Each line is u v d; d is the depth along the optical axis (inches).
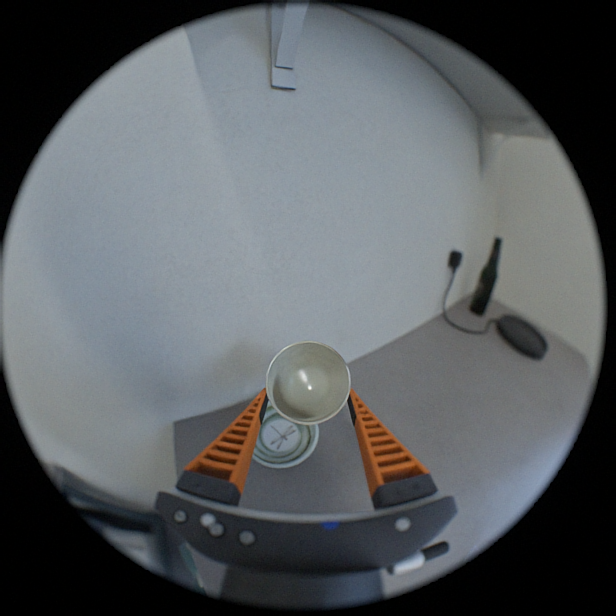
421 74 4.71
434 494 2.01
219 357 8.23
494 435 5.79
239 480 2.84
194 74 2.63
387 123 6.15
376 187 7.69
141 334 6.07
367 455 3.43
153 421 8.03
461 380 9.85
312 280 8.57
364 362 12.68
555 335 10.19
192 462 2.88
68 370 4.50
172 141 3.77
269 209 6.36
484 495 3.35
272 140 5.12
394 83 4.92
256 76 3.48
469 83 4.11
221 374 8.71
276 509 5.11
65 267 3.44
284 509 5.13
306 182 6.40
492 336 12.93
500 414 6.68
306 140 5.54
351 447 7.64
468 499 3.61
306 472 6.70
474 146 9.32
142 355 6.40
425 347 13.25
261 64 3.21
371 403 9.78
